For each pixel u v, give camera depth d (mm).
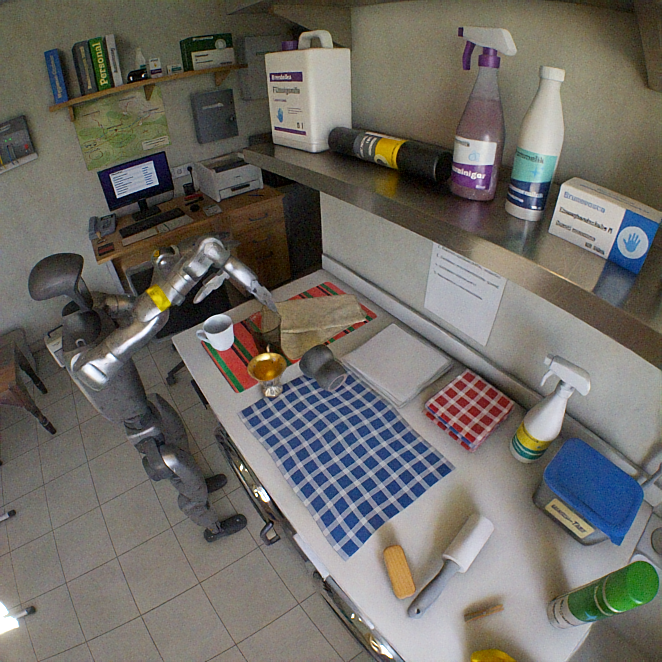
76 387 2075
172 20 1793
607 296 338
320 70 664
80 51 1405
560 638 418
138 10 1628
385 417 818
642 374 537
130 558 1298
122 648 989
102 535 1366
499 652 402
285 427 808
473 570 543
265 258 2561
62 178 1932
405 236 929
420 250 907
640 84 349
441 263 864
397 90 723
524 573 524
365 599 523
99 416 1902
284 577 1273
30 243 1987
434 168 567
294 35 2302
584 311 360
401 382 866
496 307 780
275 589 1234
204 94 2153
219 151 2542
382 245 1021
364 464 729
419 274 949
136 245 1943
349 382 903
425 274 930
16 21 1204
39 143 1720
